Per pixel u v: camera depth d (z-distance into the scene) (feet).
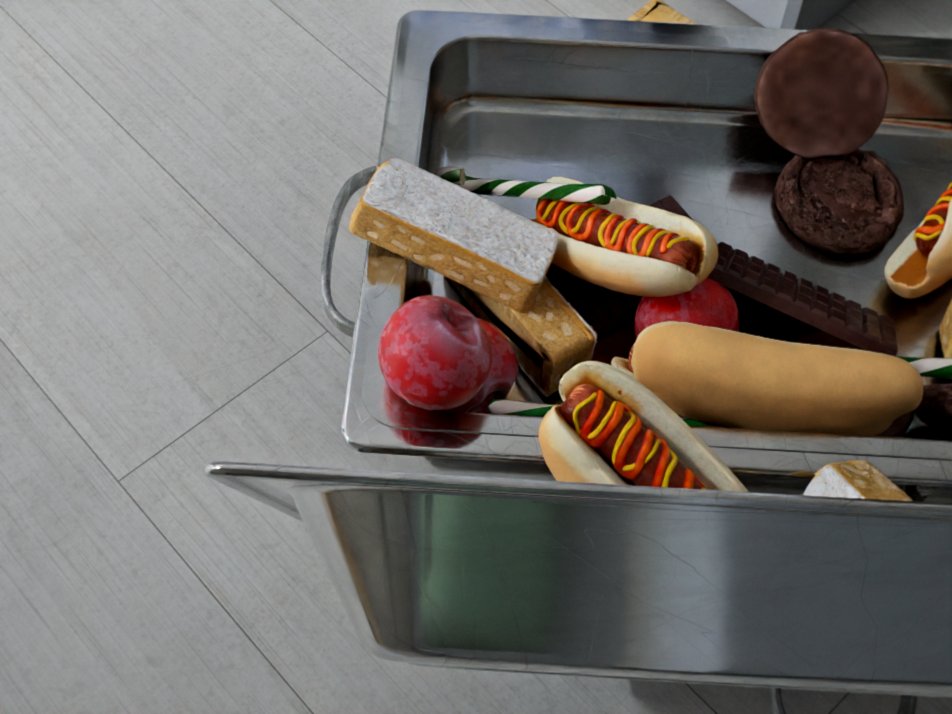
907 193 2.799
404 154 2.569
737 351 2.172
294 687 2.555
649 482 2.049
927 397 2.280
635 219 2.388
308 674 2.570
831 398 2.173
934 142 2.885
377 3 3.674
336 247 3.177
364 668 2.578
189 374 2.965
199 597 2.659
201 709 2.527
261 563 2.704
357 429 2.218
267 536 2.739
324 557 1.546
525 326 2.414
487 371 2.180
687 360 2.173
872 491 2.045
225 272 3.130
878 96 2.694
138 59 3.540
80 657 2.584
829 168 2.781
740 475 2.306
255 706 2.532
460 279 2.411
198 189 3.278
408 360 2.117
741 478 2.316
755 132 2.895
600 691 2.556
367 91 3.477
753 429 2.225
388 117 2.630
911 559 1.421
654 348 2.191
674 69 2.808
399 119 2.623
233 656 2.589
